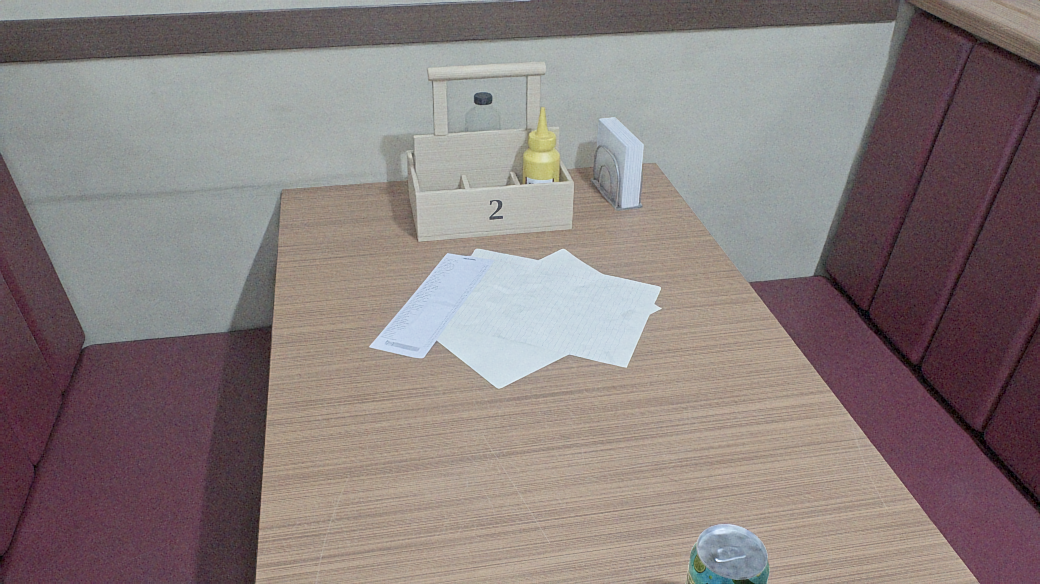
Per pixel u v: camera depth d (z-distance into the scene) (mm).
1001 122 1406
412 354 1188
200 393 1553
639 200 1553
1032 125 1345
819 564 899
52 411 1450
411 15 1483
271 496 972
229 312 1725
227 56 1472
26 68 1425
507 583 876
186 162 1553
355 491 979
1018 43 1354
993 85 1423
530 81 1423
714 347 1209
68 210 1561
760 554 768
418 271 1370
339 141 1583
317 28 1467
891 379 1600
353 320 1257
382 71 1531
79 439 1452
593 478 998
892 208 1665
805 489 986
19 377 1360
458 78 1396
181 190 1578
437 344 1210
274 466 1011
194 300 1698
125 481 1373
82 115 1480
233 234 1641
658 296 1315
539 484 990
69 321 1589
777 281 1878
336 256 1406
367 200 1570
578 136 1662
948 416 1516
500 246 1436
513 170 1501
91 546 1265
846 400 1549
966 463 1420
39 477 1382
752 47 1631
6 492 1255
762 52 1640
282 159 1582
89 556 1250
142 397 1543
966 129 1480
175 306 1697
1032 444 1338
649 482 994
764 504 967
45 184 1529
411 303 1291
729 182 1774
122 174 1544
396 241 1448
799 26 1626
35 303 1466
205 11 1429
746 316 1272
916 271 1597
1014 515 1327
